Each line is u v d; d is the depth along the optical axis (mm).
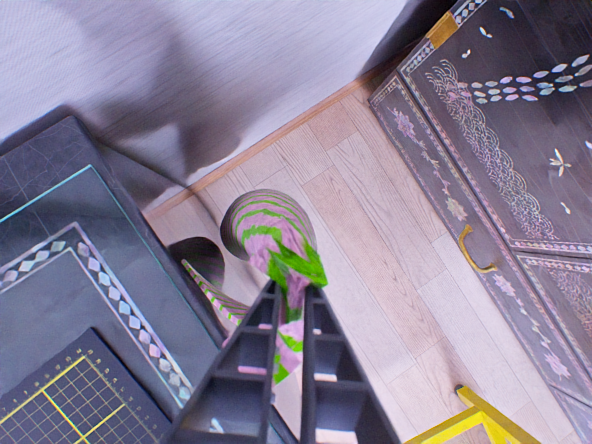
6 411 290
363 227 1051
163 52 328
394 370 1058
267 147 1024
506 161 631
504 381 1093
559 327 786
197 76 411
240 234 305
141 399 300
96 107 344
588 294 647
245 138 840
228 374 88
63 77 278
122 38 279
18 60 237
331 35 557
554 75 465
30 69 251
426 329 1069
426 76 684
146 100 391
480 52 544
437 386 1071
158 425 301
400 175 1063
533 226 668
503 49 507
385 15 630
